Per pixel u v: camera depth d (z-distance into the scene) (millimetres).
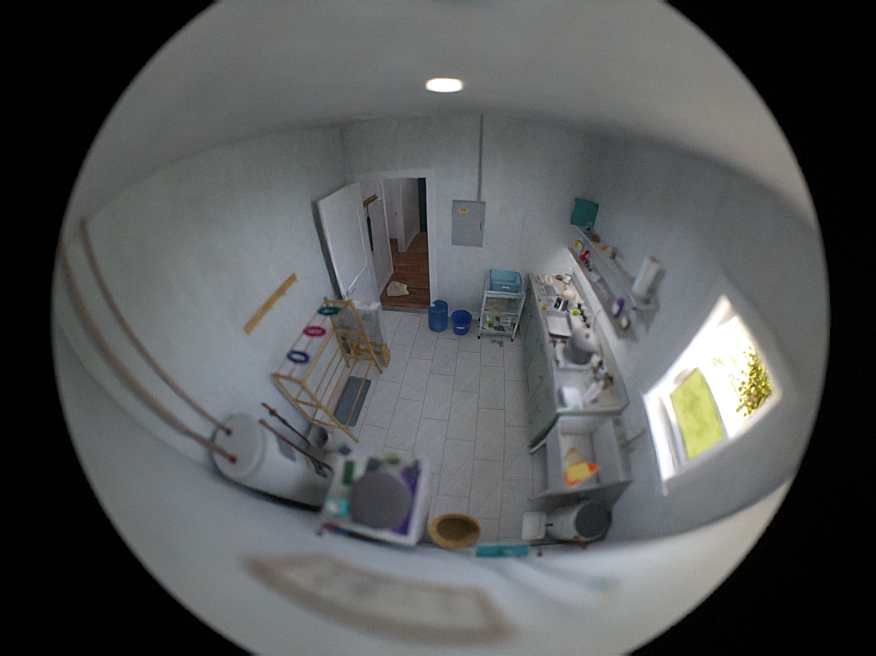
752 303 402
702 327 765
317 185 1929
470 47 326
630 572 262
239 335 1295
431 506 1721
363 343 2689
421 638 126
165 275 661
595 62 246
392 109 1346
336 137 1976
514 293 2728
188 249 796
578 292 2593
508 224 2561
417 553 997
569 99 667
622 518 955
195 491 374
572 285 2708
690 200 776
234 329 1246
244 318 1338
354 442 2187
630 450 1156
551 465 1447
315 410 2297
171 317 728
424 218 5865
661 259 1163
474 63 445
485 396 2623
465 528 1543
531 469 1945
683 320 947
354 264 2694
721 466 380
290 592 161
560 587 347
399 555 859
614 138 1372
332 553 572
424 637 127
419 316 3659
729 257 545
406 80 632
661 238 1140
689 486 538
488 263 2950
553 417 1635
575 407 1494
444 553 1108
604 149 1705
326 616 133
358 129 1984
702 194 656
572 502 1609
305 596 166
